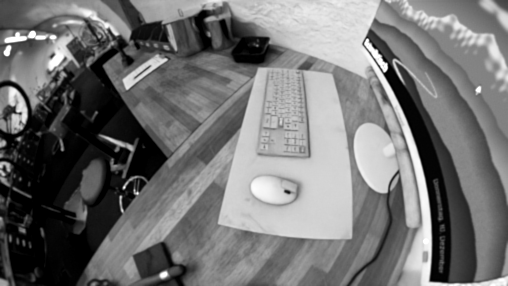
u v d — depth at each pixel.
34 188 1.218
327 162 0.351
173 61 0.724
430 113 0.139
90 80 3.304
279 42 0.709
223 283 0.232
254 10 0.603
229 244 0.278
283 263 0.248
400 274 0.185
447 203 0.088
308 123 0.416
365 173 0.313
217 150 0.401
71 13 1.647
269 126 0.406
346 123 0.407
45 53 3.094
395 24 0.192
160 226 0.302
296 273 0.233
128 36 2.088
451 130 0.100
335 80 0.511
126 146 1.323
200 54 0.715
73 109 0.690
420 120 0.160
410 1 0.129
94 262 0.226
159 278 0.209
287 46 0.703
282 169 0.355
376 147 0.341
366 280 0.193
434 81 0.126
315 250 0.253
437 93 0.123
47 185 1.280
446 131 0.108
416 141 0.166
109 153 1.192
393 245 0.218
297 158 0.365
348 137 0.382
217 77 0.575
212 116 0.466
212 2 0.638
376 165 0.316
